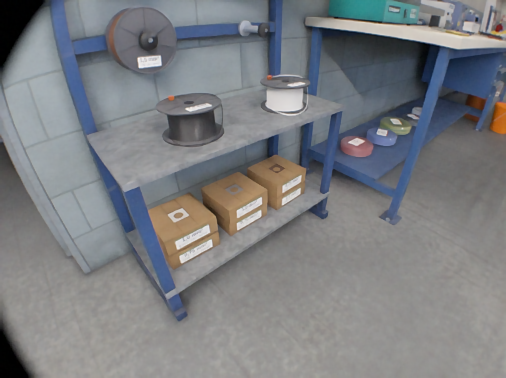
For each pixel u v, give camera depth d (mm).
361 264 1178
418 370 815
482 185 1734
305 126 1601
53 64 689
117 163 663
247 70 1194
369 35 1711
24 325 856
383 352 869
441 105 2556
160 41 742
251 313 980
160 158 686
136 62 725
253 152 1464
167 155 700
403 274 1137
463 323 945
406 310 998
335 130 1127
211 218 952
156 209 983
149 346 861
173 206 1000
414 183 1722
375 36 1764
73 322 900
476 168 1924
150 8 677
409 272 1145
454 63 2146
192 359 837
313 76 1410
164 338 887
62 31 625
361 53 1742
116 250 1137
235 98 1110
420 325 946
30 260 1109
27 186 896
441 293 1057
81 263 1040
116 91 859
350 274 1134
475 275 1128
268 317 970
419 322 956
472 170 1896
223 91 1159
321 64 1520
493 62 1917
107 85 830
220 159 1324
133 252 1192
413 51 2280
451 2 1668
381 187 1392
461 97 3617
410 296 1048
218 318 959
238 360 843
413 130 1967
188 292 1041
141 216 665
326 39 1451
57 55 685
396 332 926
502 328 915
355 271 1147
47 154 788
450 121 2188
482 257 1213
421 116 1088
